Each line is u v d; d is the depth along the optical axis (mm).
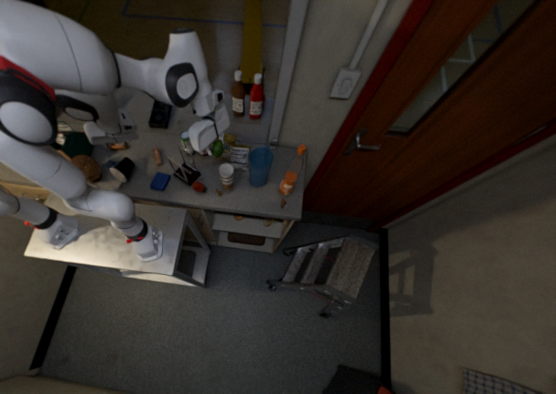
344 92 742
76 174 499
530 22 535
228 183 926
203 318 1742
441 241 1270
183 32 443
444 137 888
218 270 1842
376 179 1212
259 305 1756
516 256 904
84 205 598
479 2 519
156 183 1020
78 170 510
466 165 1013
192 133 631
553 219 810
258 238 1779
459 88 702
